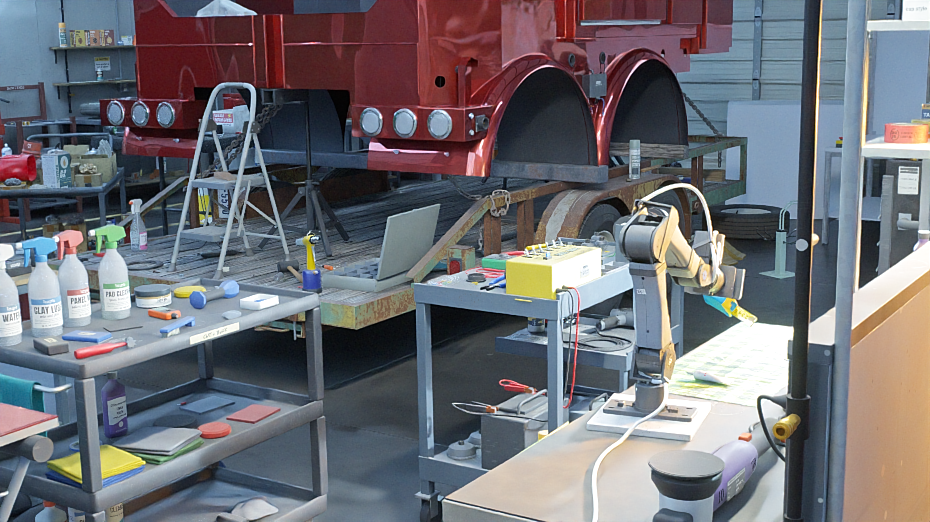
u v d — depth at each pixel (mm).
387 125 5755
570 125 6715
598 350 4265
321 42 5951
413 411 5430
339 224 6816
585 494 2141
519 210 6472
